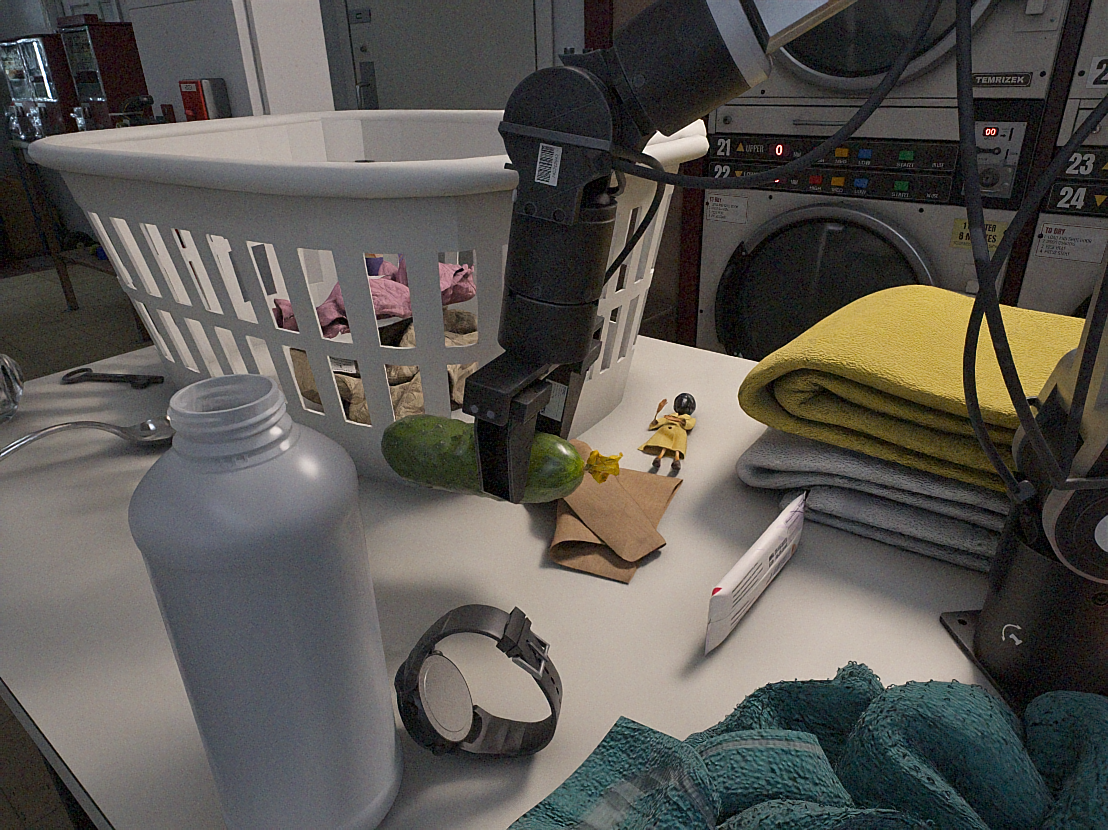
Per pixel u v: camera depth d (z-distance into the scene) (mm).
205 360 731
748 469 611
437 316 547
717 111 2128
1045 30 1607
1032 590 402
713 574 533
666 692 436
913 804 322
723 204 2219
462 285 845
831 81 1871
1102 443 342
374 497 642
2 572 562
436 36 2709
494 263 535
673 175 339
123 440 757
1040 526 394
